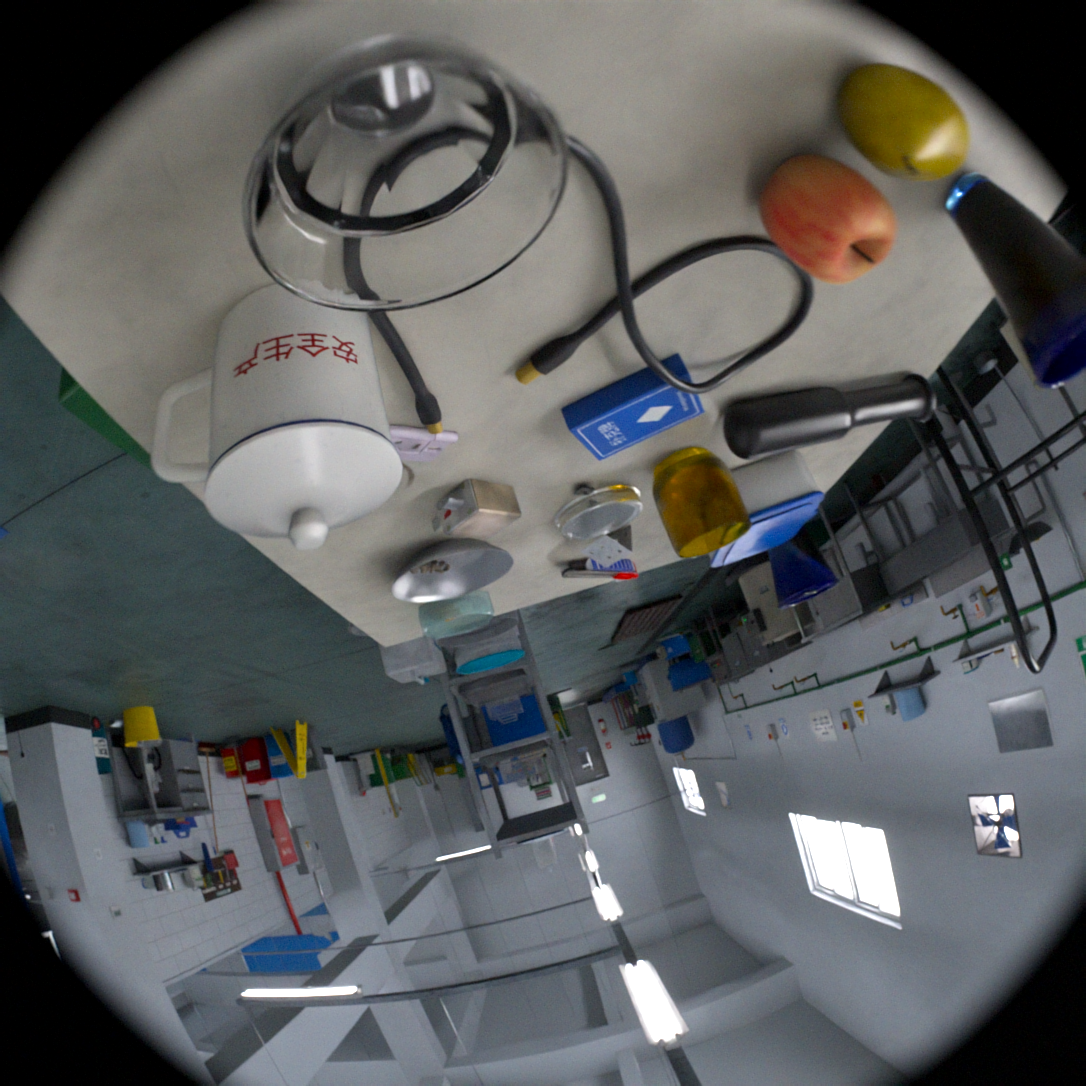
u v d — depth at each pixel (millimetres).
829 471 722
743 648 5719
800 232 214
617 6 130
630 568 799
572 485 528
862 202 192
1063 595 2083
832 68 161
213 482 193
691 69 164
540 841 2868
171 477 202
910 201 255
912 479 3234
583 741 14944
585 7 129
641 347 329
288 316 208
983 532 1049
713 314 342
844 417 454
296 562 490
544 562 709
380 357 292
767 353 388
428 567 588
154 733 3402
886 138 159
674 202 243
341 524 255
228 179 154
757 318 356
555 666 7045
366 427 208
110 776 3703
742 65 162
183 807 4099
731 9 132
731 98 181
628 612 5194
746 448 451
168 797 4112
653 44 150
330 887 7580
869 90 154
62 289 151
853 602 3478
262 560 2072
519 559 671
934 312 390
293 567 497
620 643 6926
